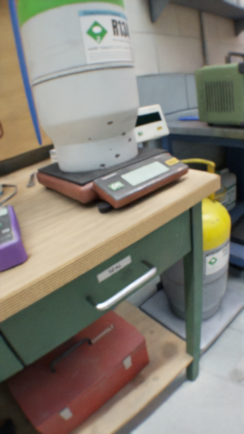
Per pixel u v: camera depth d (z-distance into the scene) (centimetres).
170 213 46.1
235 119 98.3
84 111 44.9
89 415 66.8
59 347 74.1
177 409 83.2
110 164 52.4
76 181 47.6
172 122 135.4
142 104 125.3
